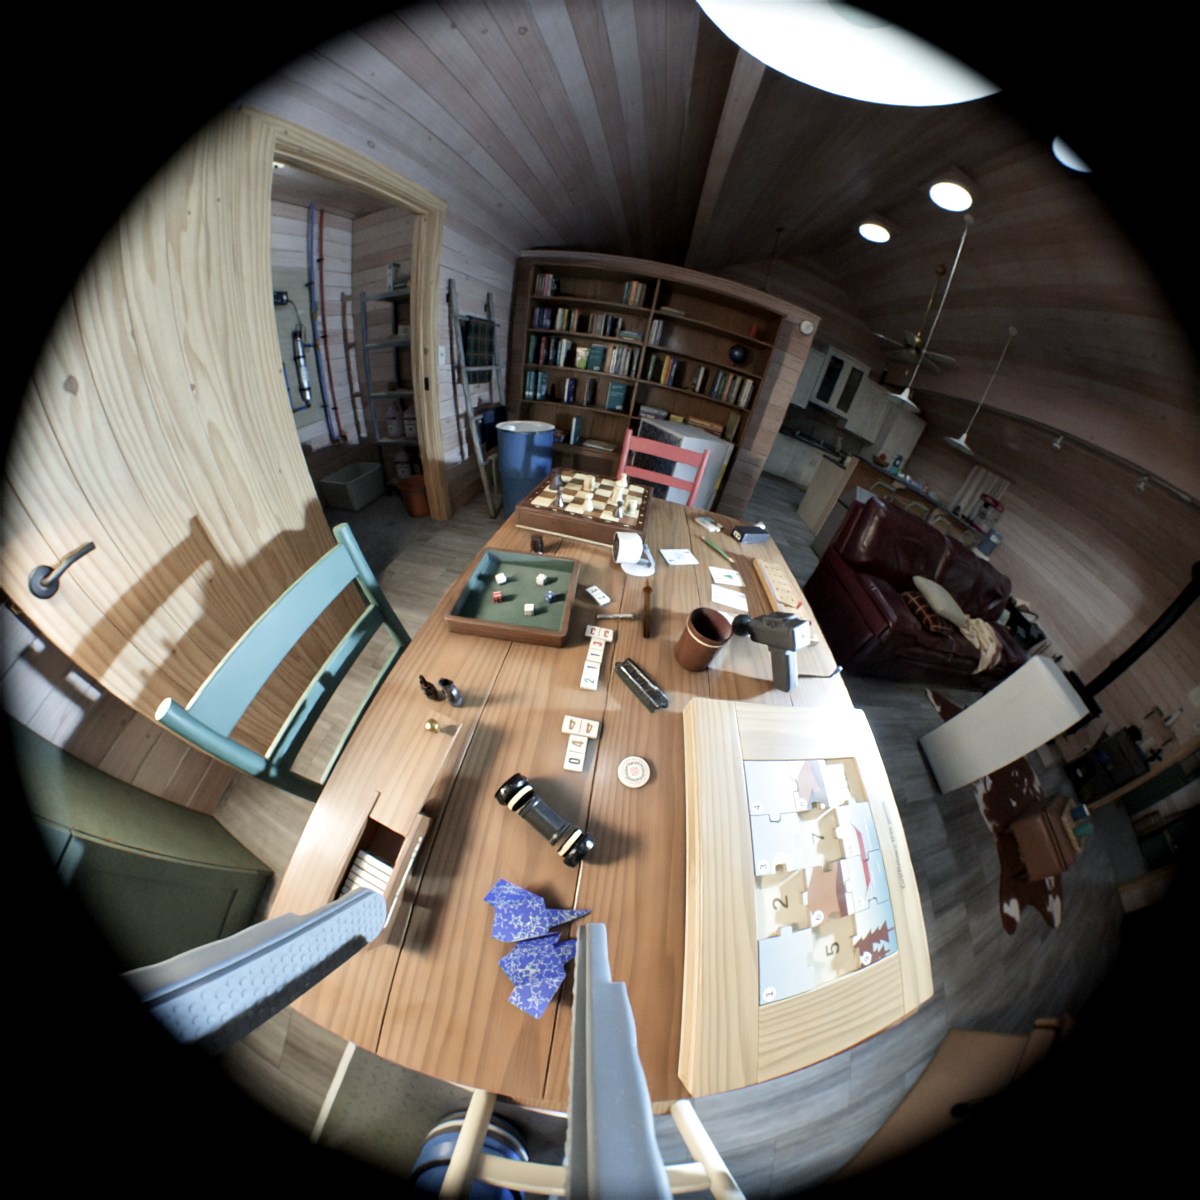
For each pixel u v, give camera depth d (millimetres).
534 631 443
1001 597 1533
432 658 404
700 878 224
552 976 150
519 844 255
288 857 423
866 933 158
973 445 2709
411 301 970
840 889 205
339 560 353
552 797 304
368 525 1751
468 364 1428
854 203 1068
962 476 3083
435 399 1395
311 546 812
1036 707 577
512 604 511
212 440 318
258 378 396
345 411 1687
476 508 2150
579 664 457
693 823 283
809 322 1577
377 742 290
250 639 207
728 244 2232
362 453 2052
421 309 1001
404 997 97
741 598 666
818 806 293
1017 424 1630
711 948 167
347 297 1154
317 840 178
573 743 354
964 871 601
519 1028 105
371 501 1967
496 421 1827
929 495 2394
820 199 1126
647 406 2124
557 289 1521
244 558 503
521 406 2109
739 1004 120
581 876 242
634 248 2062
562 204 1098
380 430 2013
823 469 3150
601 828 287
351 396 1682
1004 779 967
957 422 2767
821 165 680
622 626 535
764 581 719
